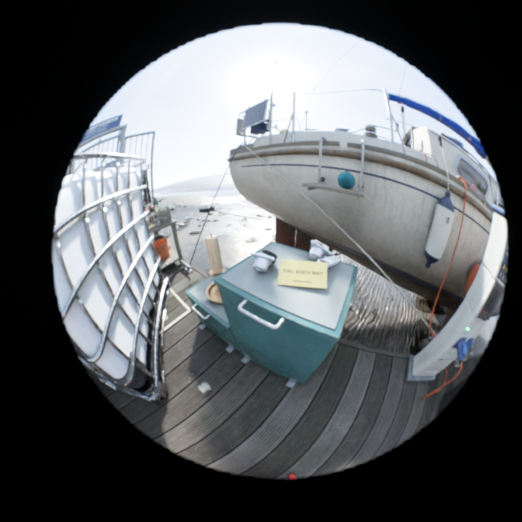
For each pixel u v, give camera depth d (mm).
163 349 643
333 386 565
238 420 363
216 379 578
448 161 460
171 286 1217
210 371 616
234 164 1605
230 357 732
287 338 426
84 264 166
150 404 222
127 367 225
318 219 1304
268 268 548
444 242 479
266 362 636
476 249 325
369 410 349
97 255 252
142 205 762
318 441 234
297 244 2744
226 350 776
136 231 662
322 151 873
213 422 311
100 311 214
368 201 874
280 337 443
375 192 805
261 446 214
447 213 414
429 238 586
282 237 2841
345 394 501
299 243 2709
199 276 1398
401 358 608
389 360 631
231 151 1569
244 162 1461
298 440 257
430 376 323
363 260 1410
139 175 651
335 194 1011
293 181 1185
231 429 297
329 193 1038
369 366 637
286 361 516
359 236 1125
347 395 492
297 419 392
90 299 168
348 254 1548
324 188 740
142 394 225
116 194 376
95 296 207
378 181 754
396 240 883
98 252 274
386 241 957
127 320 404
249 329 530
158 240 1453
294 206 1391
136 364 293
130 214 599
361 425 267
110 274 356
